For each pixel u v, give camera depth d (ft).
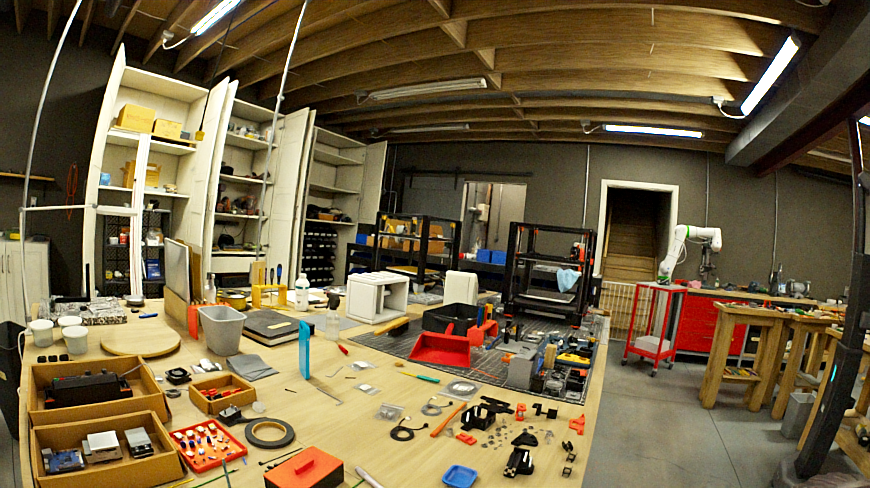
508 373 3.418
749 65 5.656
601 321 6.782
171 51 8.411
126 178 7.243
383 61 9.083
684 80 7.619
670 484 4.195
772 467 3.664
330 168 16.508
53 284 5.635
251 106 10.377
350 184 16.382
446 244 9.066
